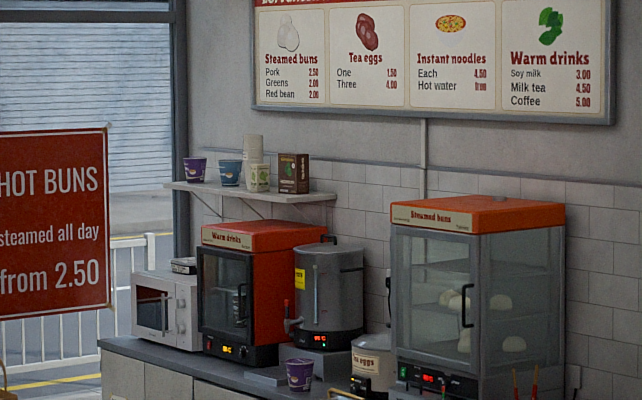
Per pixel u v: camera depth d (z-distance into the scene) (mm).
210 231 5757
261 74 6045
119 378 6089
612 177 4629
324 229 5716
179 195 6536
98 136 6309
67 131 6223
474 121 5102
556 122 4758
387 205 5488
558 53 4751
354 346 5096
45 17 6107
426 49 5246
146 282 6102
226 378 5457
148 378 5905
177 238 6571
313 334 5431
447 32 5155
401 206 4789
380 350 5018
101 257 6356
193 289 5847
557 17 4744
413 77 5310
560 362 4778
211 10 6335
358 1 5527
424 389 4883
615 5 4567
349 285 5433
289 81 5898
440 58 5192
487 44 5003
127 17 6327
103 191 6340
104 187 6342
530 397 4612
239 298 5520
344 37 5606
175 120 6522
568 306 4802
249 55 6135
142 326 6152
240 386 5388
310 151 5848
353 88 5583
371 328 5607
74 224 6271
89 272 6328
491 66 4995
